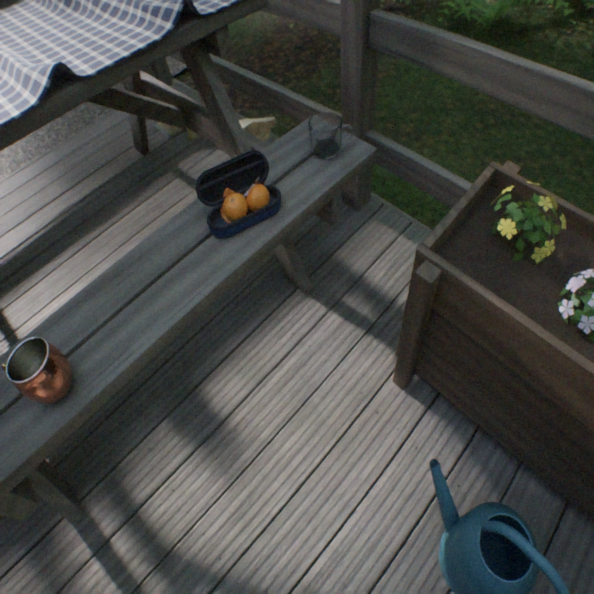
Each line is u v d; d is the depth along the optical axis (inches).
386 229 59.09
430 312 35.63
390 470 40.22
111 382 28.24
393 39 40.64
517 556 32.37
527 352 29.03
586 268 32.48
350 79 47.18
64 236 64.60
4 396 27.96
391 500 38.55
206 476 41.19
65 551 37.51
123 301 32.22
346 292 53.55
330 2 43.70
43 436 26.00
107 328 30.81
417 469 40.01
